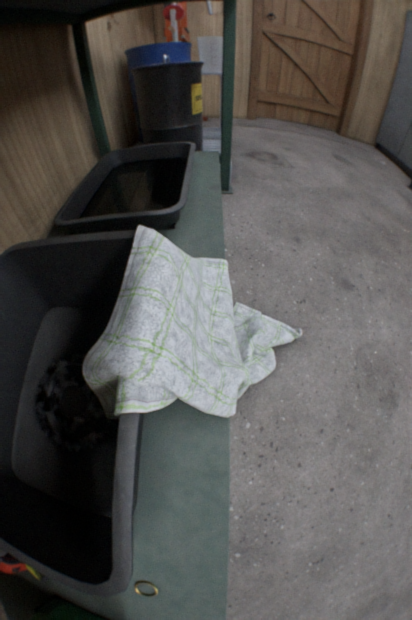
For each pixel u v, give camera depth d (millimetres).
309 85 1380
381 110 1307
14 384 282
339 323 590
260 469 409
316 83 1331
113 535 108
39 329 358
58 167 536
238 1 617
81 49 322
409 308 613
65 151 547
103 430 273
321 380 510
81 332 360
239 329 574
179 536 203
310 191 957
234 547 308
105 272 313
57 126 462
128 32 584
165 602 128
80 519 179
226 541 199
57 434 263
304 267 696
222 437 282
